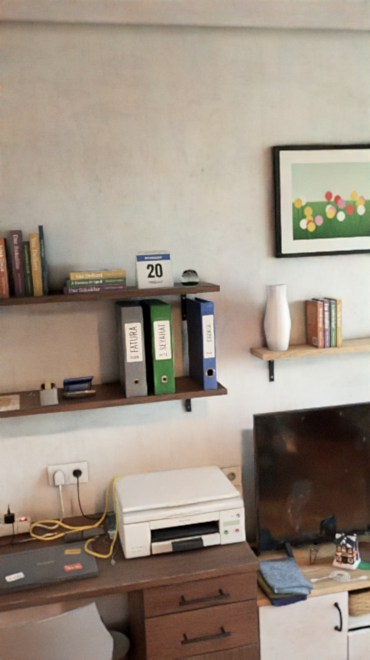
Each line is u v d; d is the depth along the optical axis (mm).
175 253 2439
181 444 2556
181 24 2307
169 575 2009
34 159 2275
